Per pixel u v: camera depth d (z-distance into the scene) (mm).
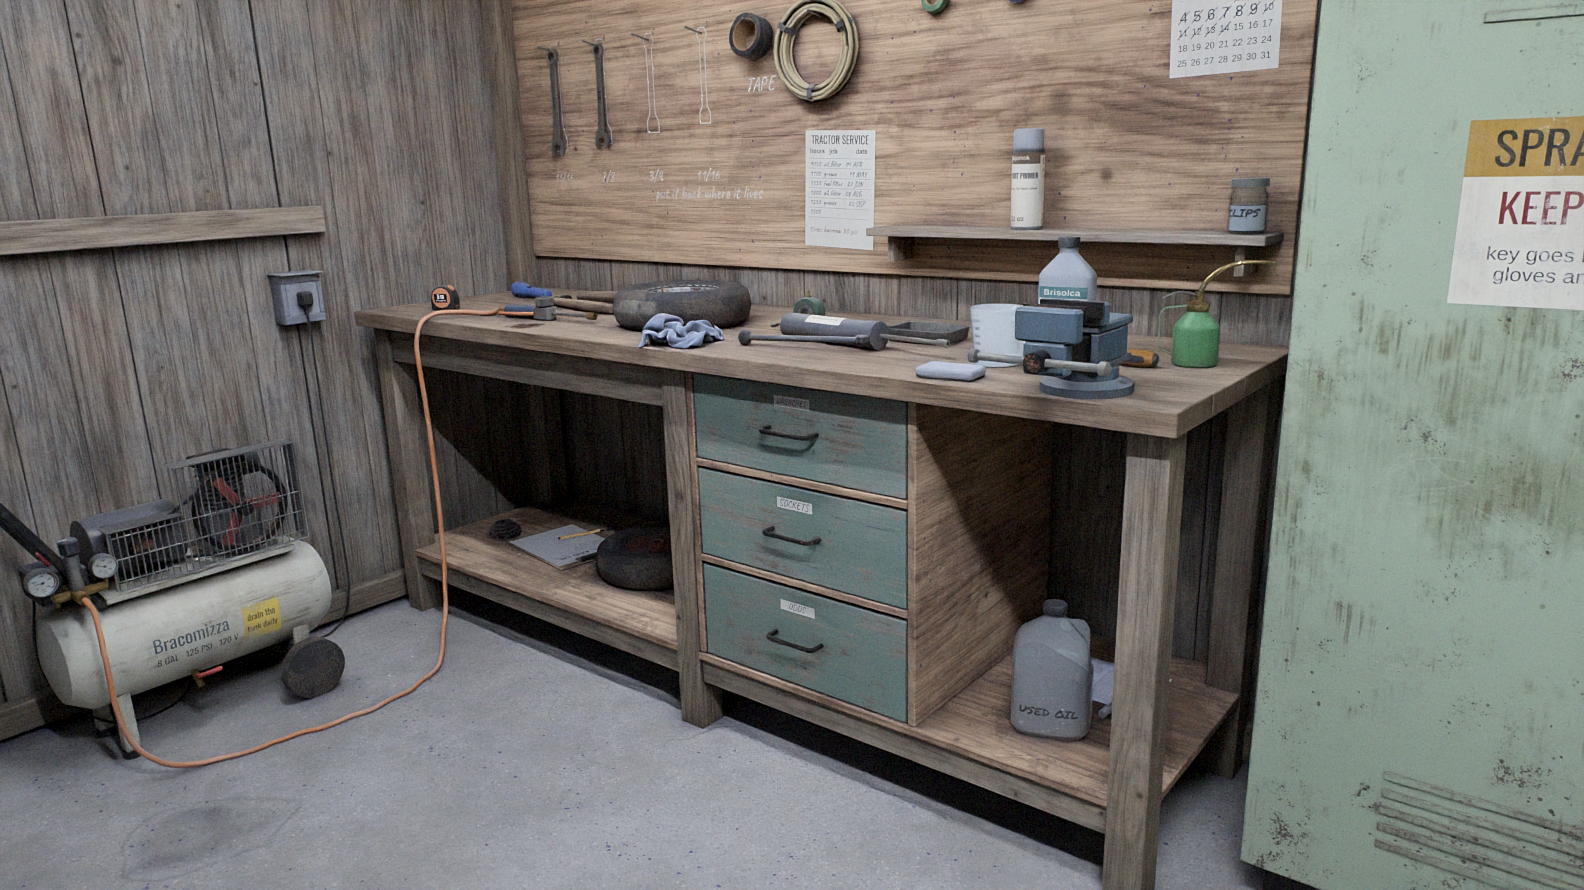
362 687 2720
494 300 3122
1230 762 2212
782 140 2691
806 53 2587
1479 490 1487
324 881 1980
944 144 2408
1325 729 1696
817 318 2233
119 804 2242
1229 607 2140
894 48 2433
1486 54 1373
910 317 2566
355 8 2925
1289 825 1769
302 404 2968
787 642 2192
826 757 2342
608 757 2367
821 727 2466
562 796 2225
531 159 3317
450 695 2666
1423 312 1482
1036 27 2214
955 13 2321
